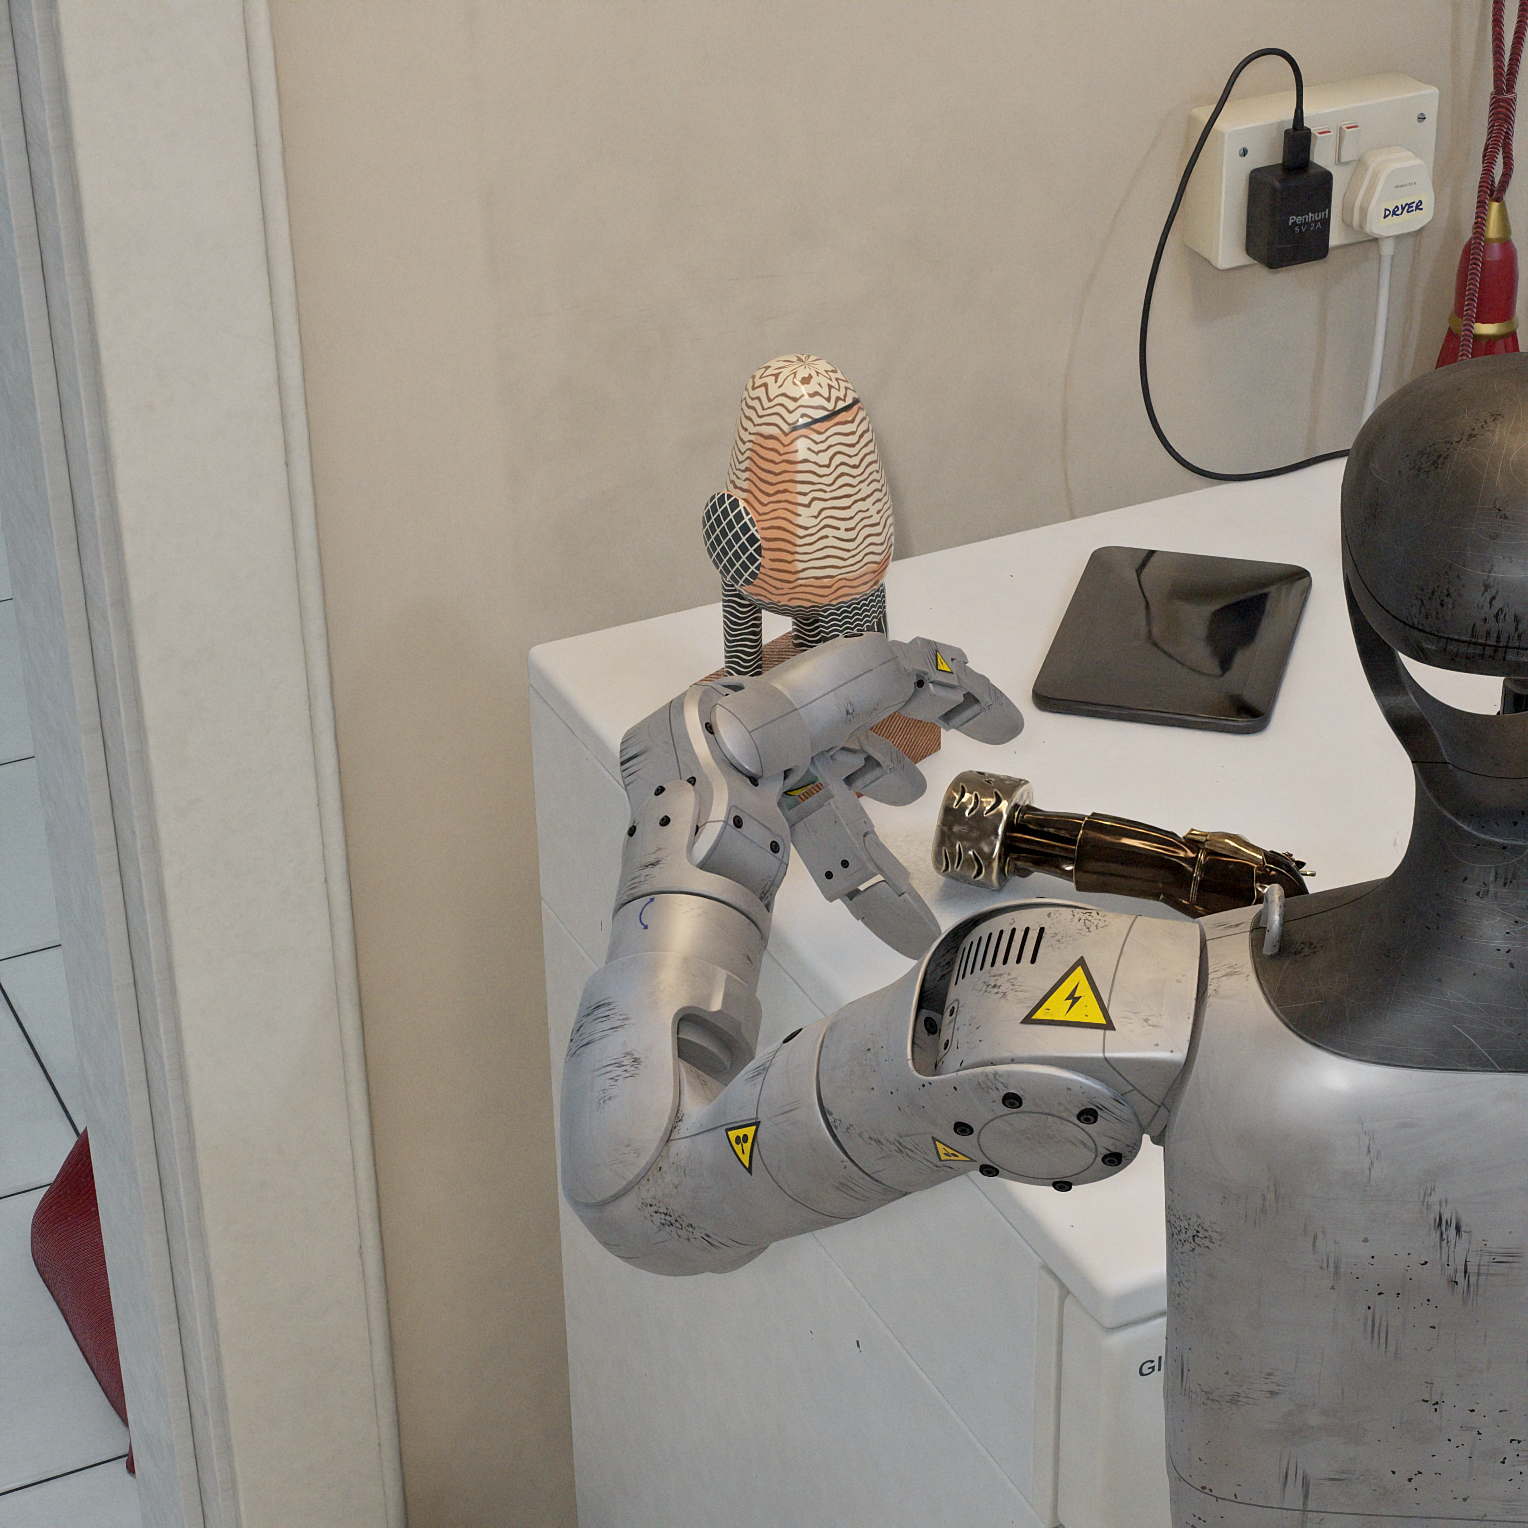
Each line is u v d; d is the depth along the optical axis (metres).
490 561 1.925
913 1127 1.139
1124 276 2.026
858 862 1.422
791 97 1.878
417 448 1.874
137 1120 2.046
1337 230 2.030
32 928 3.243
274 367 1.794
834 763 1.514
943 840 1.598
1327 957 1.092
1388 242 2.027
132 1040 2.019
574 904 1.875
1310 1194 1.082
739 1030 1.287
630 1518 2.046
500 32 1.787
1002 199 1.966
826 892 1.432
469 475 1.895
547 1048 2.096
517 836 2.016
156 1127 2.047
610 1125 1.245
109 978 2.002
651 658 1.832
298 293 1.803
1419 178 2.006
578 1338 2.058
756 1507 1.830
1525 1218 1.078
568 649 1.843
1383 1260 1.090
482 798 1.994
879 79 1.896
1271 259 1.981
